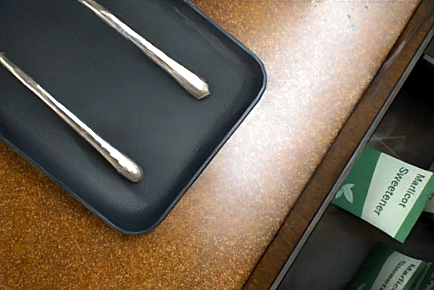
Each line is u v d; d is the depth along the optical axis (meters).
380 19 0.272
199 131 0.261
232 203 0.263
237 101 0.262
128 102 0.260
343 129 0.262
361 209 0.246
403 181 0.242
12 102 0.257
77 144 0.258
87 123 0.258
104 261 0.259
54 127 0.258
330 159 0.250
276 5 0.270
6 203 0.257
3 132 0.250
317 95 0.268
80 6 0.261
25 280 0.256
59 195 0.259
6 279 0.256
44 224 0.258
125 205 0.258
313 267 0.260
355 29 0.271
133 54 0.261
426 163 0.266
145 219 0.254
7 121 0.255
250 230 0.263
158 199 0.257
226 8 0.268
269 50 0.268
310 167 0.267
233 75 0.264
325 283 0.260
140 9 0.263
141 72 0.261
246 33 0.268
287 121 0.267
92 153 0.258
